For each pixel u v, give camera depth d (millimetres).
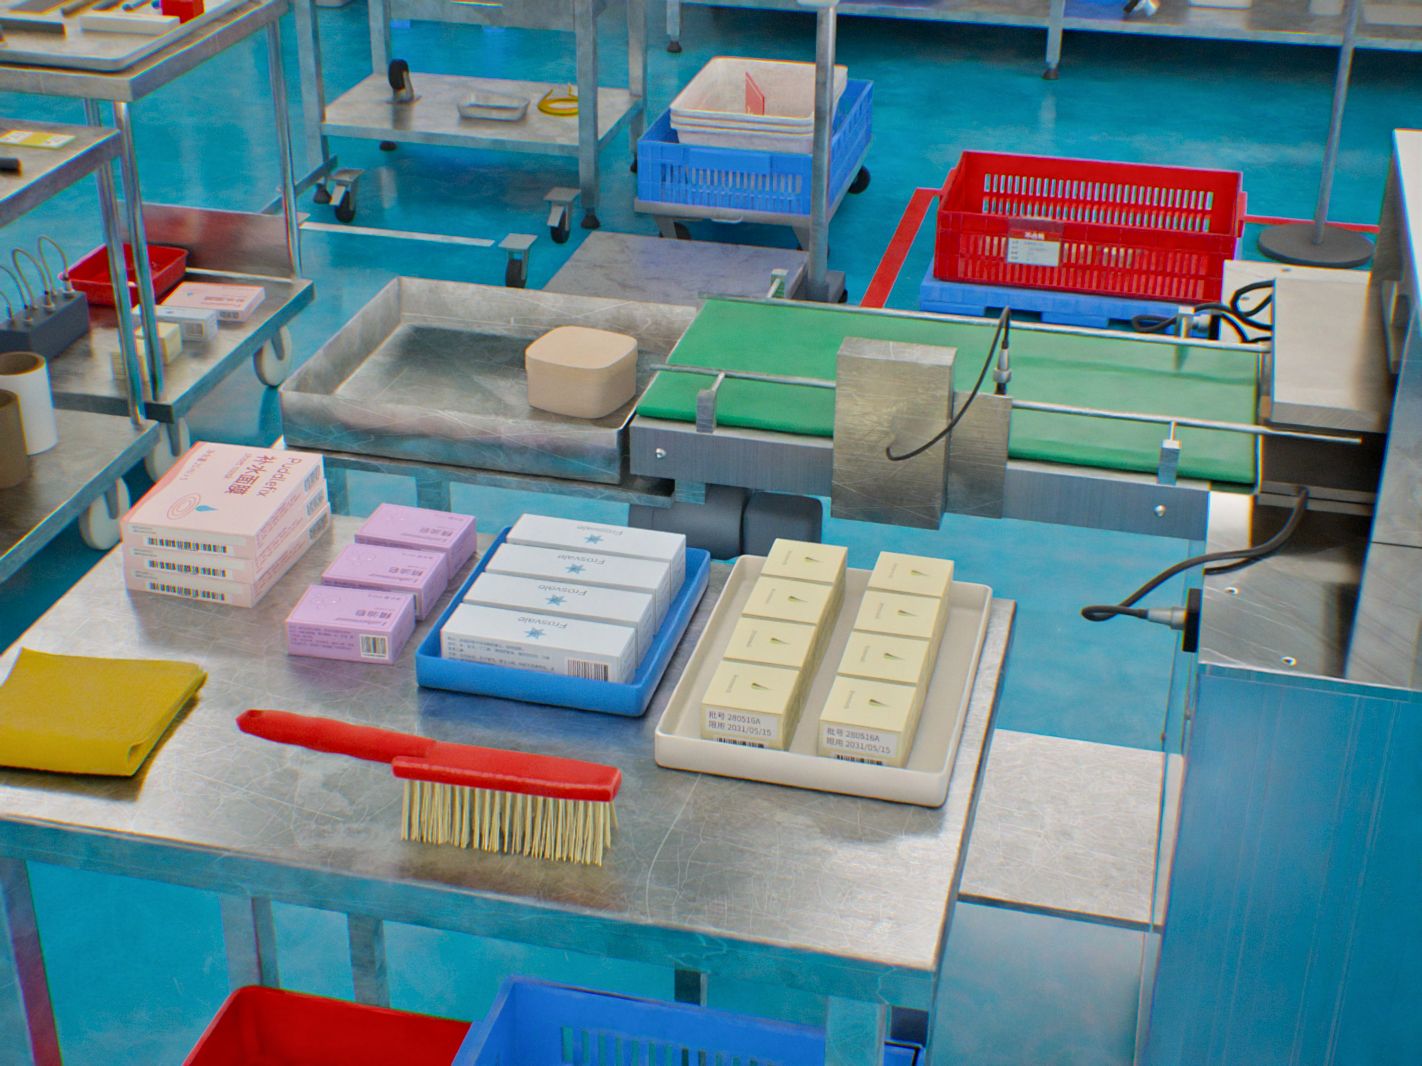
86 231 4826
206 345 3730
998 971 2534
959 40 6408
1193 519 1828
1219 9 6037
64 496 3201
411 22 6544
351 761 1557
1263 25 5877
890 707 1527
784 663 1580
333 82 5940
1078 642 3225
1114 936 2596
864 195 5106
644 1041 1983
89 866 1498
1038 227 4318
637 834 1479
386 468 2009
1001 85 5971
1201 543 1945
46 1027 1683
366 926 2314
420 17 4738
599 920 1405
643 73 5126
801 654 1592
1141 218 4682
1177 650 2396
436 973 2523
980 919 2622
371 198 5053
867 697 1539
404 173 5225
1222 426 1857
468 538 1831
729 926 1389
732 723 1532
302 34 4828
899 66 6142
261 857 1455
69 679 1634
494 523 3560
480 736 1588
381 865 1445
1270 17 5957
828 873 1441
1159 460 1812
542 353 2099
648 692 1620
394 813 1499
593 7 4643
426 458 2004
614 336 2143
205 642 1708
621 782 1452
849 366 1796
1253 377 2005
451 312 2286
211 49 3494
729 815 1500
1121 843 2170
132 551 1763
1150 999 1809
